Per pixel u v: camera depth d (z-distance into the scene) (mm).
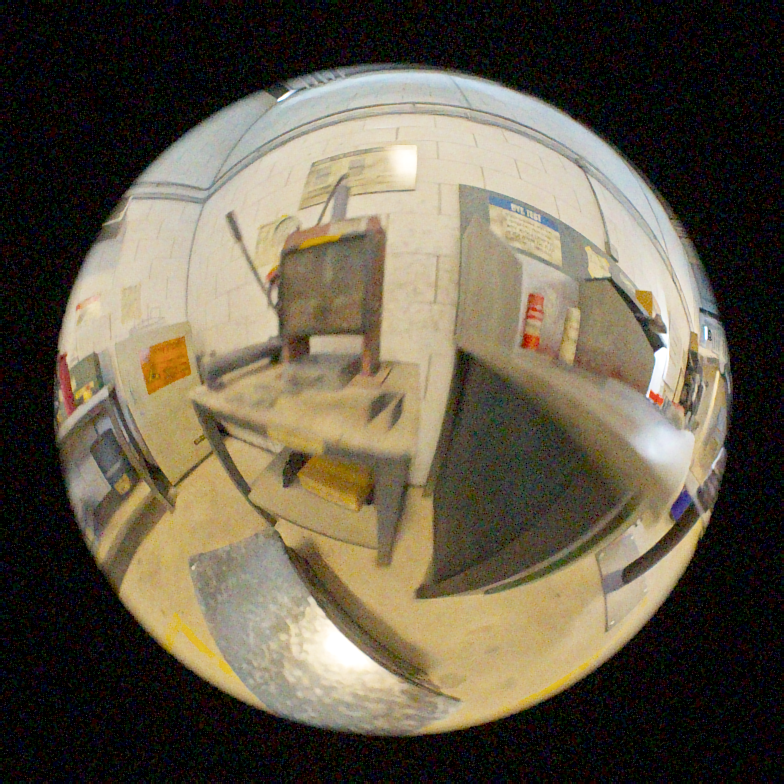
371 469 612
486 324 299
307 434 221
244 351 393
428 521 776
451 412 670
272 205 382
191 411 725
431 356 665
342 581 451
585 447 100
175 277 423
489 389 383
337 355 486
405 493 954
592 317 336
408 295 577
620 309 184
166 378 485
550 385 121
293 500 536
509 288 193
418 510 844
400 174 308
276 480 603
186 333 588
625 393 93
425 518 795
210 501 579
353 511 536
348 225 244
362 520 511
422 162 256
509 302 200
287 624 116
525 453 209
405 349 669
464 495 423
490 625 206
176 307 571
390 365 577
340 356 487
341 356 486
